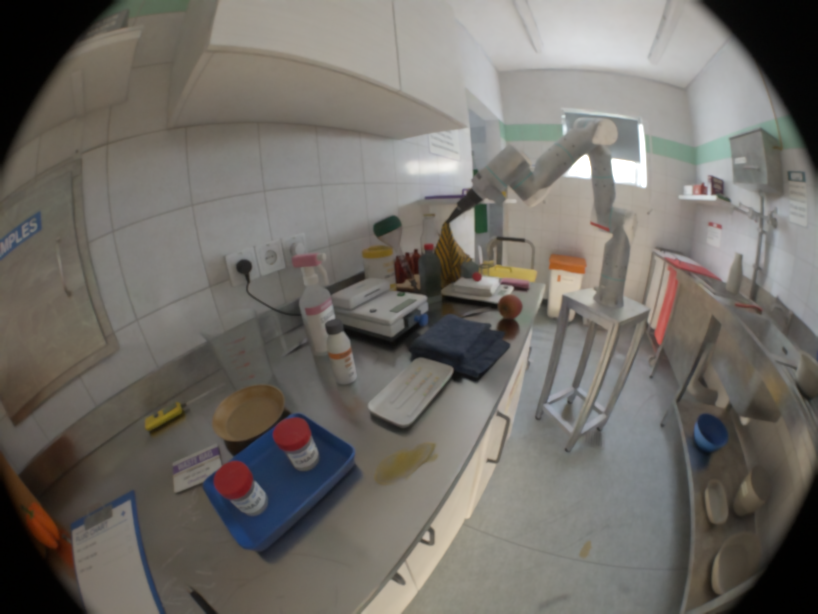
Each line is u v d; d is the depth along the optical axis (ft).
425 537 1.362
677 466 2.642
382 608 1.103
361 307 2.176
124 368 1.123
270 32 0.626
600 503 2.740
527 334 2.027
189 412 1.331
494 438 2.402
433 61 1.732
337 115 1.900
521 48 4.471
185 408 1.362
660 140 4.400
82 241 0.697
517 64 5.536
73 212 0.562
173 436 1.118
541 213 8.133
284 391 1.561
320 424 1.302
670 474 2.588
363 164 2.750
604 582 1.580
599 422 3.763
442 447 1.131
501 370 1.614
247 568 0.562
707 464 1.837
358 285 2.368
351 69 1.115
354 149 2.574
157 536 0.530
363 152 2.696
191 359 1.580
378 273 2.803
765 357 0.915
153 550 0.455
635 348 3.163
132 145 0.812
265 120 1.600
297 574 0.586
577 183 6.938
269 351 2.039
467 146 5.006
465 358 1.647
